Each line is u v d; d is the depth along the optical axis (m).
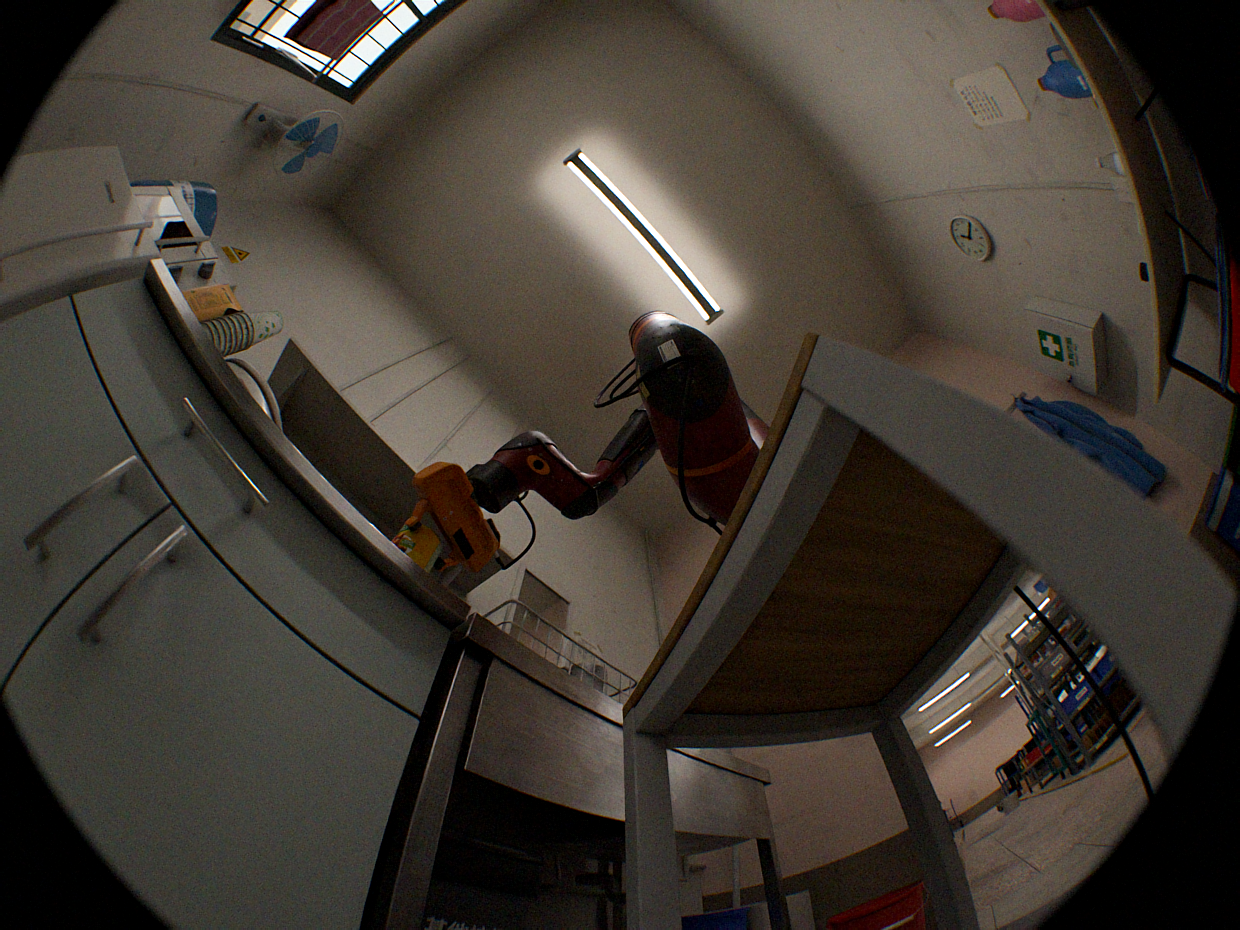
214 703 0.181
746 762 0.737
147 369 0.271
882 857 0.538
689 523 2.851
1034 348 1.099
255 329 0.582
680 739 0.311
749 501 0.242
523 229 2.172
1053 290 0.888
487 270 2.266
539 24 1.594
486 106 1.843
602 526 2.437
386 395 1.528
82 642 0.077
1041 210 0.711
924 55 0.666
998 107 0.564
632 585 2.217
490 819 0.670
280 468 0.402
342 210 2.059
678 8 1.494
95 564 0.135
